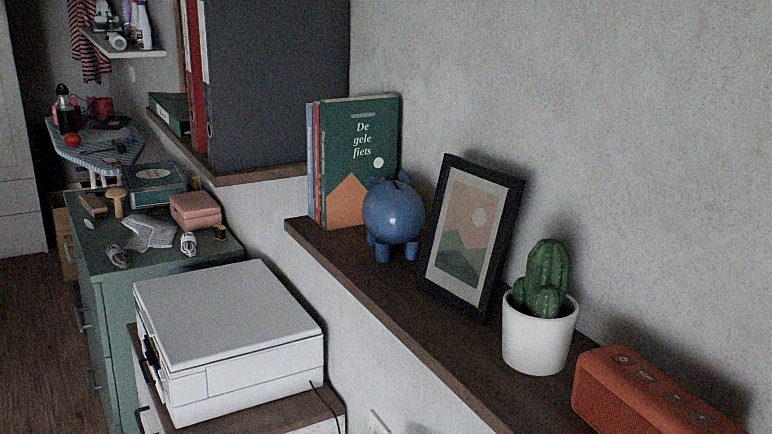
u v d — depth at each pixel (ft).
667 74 2.109
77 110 9.718
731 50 1.913
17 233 12.052
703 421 1.776
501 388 2.278
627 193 2.324
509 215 2.551
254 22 3.657
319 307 5.139
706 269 2.097
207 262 6.462
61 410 8.297
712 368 2.135
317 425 4.795
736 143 1.944
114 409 6.513
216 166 3.825
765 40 1.824
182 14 3.976
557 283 2.268
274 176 3.941
